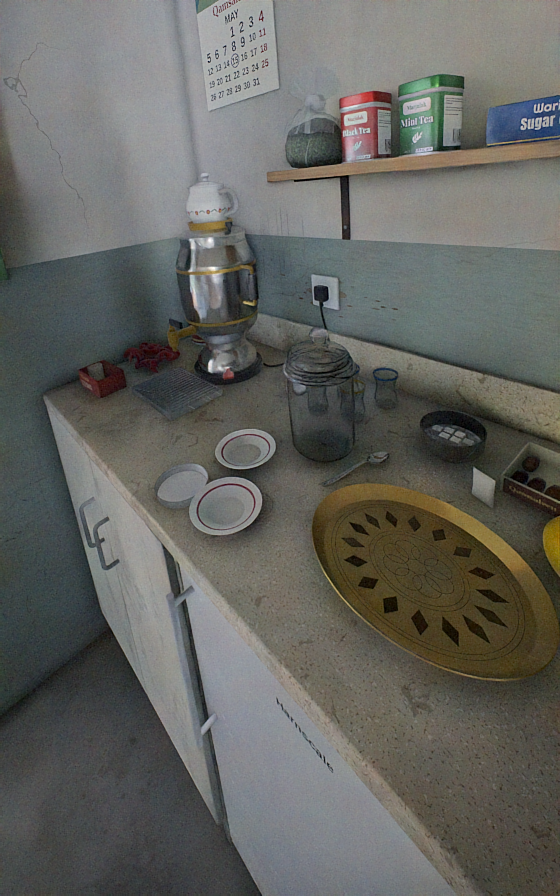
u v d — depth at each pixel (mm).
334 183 943
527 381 741
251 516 606
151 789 973
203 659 682
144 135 1193
